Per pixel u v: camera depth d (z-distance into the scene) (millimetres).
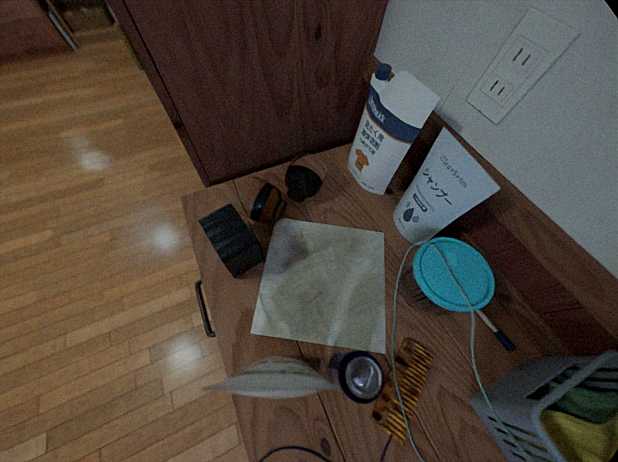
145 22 354
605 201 294
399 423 364
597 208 302
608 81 259
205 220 411
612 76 255
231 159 640
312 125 658
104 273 1295
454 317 443
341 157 626
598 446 286
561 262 343
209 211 538
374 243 509
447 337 426
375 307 447
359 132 505
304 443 353
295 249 497
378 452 350
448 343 422
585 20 258
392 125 426
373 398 287
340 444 353
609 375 322
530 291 407
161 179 1607
